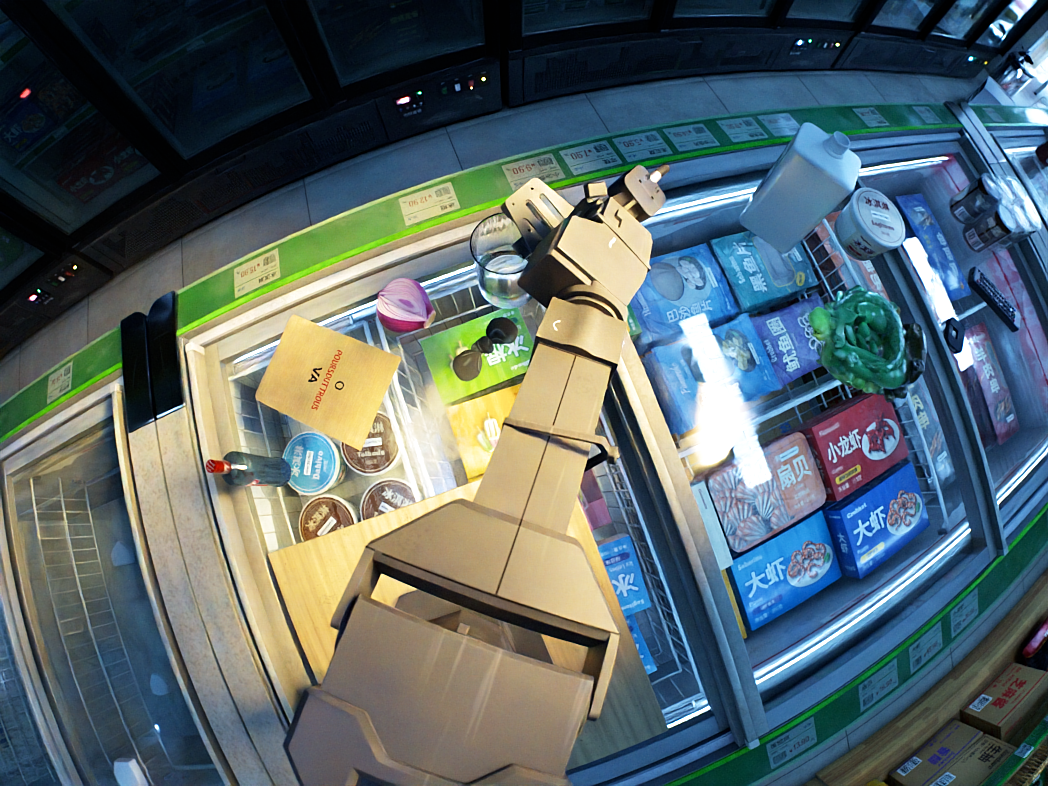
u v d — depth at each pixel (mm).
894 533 667
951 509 710
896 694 1193
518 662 142
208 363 585
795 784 1133
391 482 706
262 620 504
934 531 676
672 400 786
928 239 842
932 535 667
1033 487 562
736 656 492
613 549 634
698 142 645
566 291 258
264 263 596
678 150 639
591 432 212
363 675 132
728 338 750
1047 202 928
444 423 833
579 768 489
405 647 139
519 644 501
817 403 1108
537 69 1455
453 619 472
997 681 1035
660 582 779
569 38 1330
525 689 137
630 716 490
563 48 1375
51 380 555
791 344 786
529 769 122
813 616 655
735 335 754
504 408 718
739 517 689
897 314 509
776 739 466
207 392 572
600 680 145
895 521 671
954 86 1884
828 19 1391
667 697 622
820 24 1419
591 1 1380
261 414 714
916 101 1798
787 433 807
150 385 549
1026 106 1960
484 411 716
